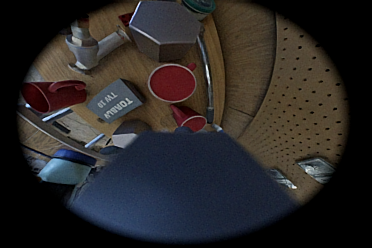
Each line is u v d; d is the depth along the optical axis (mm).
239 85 176
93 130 756
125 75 106
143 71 117
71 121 444
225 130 399
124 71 98
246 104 193
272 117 111
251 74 115
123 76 105
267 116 125
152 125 233
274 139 112
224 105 317
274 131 111
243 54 87
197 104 240
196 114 154
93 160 113
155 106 192
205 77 163
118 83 84
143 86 142
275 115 101
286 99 64
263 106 127
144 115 197
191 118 147
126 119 180
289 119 68
